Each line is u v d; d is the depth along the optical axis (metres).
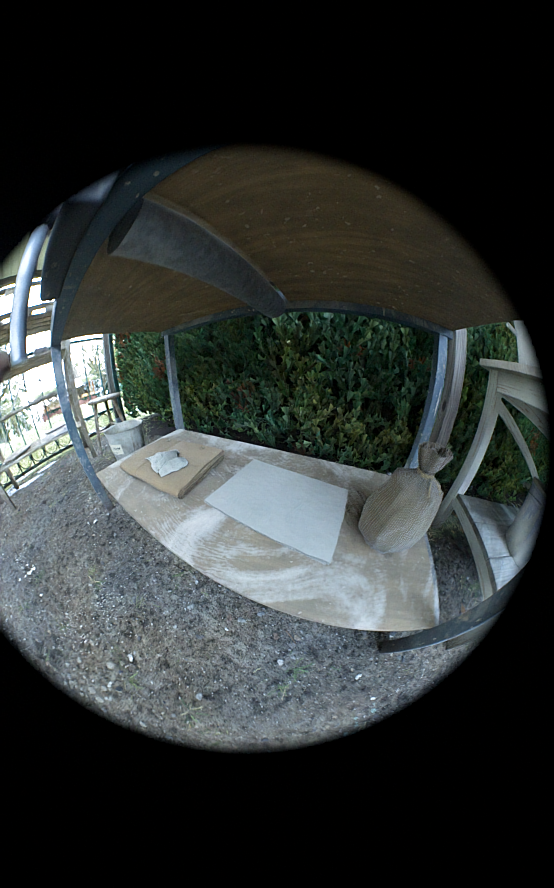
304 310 0.430
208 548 0.317
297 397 0.805
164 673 0.124
